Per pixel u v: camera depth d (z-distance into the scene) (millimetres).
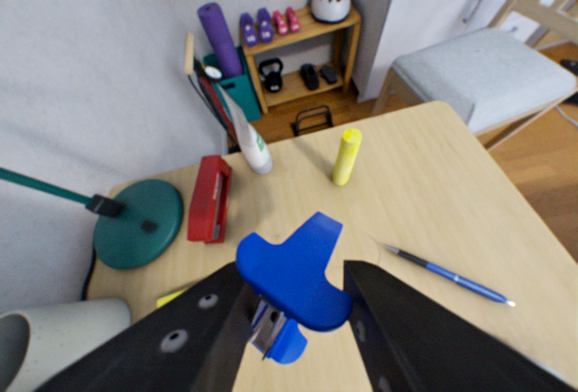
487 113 564
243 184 310
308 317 62
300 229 108
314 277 79
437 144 284
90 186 375
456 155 272
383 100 889
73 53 403
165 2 895
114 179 429
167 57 794
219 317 53
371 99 1277
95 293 276
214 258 269
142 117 564
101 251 281
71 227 329
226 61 995
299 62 1364
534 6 622
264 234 271
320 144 317
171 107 735
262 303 75
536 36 1122
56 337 180
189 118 864
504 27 945
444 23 873
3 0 309
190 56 690
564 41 1199
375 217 256
